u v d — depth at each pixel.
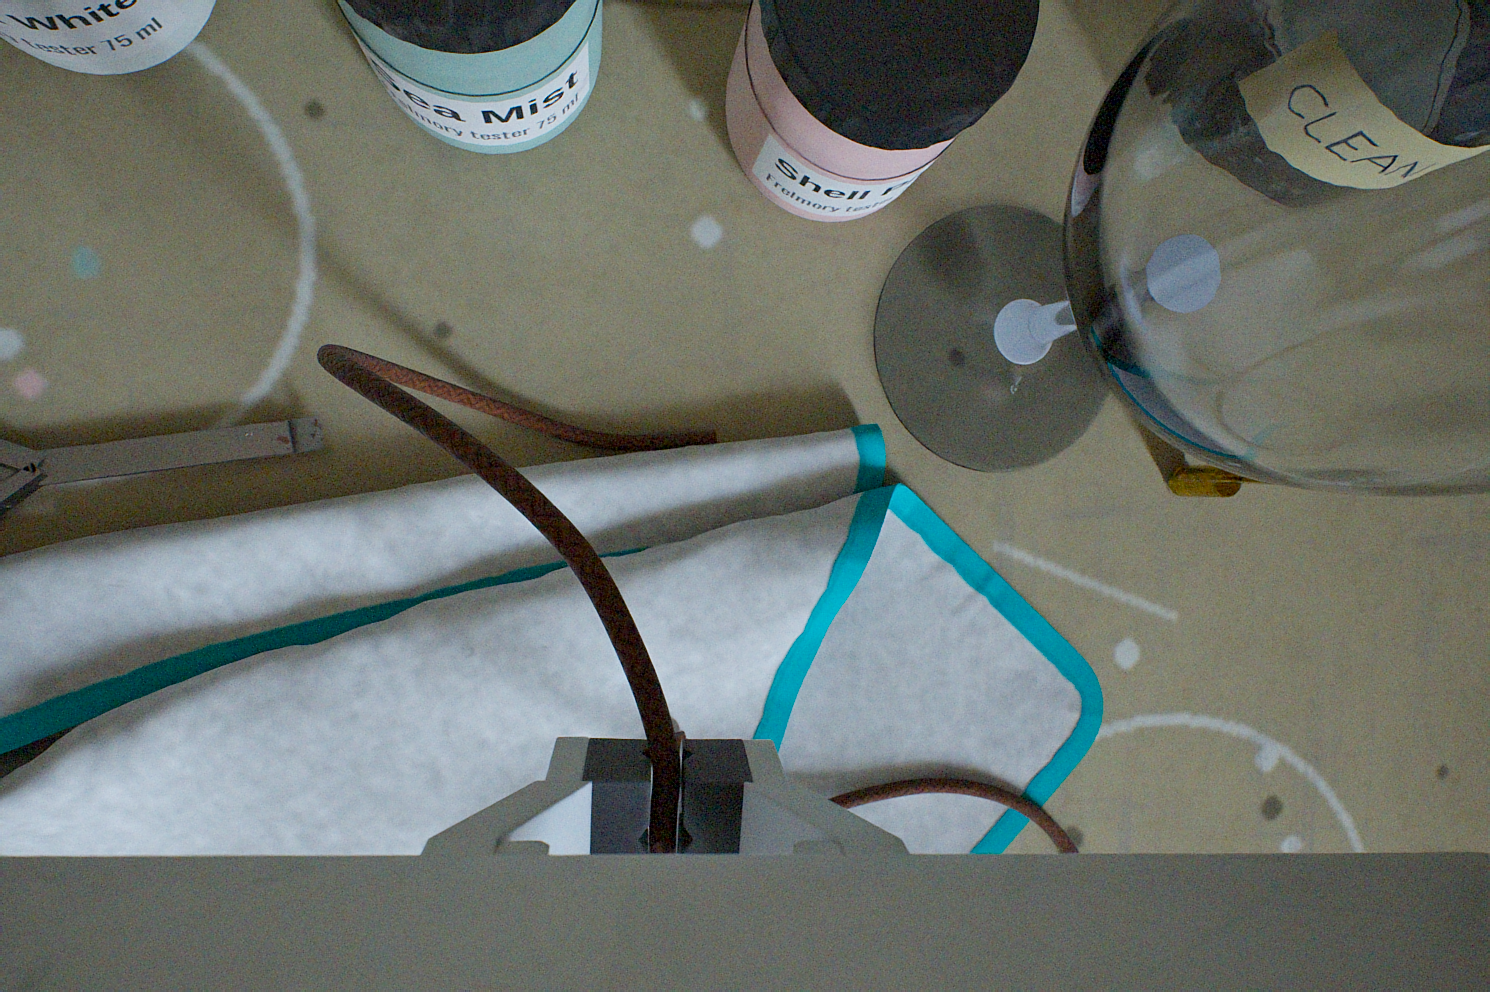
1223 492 0.224
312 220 0.197
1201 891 0.077
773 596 0.207
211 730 0.187
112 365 0.192
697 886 0.072
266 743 0.190
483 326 0.205
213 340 0.195
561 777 0.110
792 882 0.074
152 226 0.191
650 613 0.203
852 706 0.226
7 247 0.186
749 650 0.211
